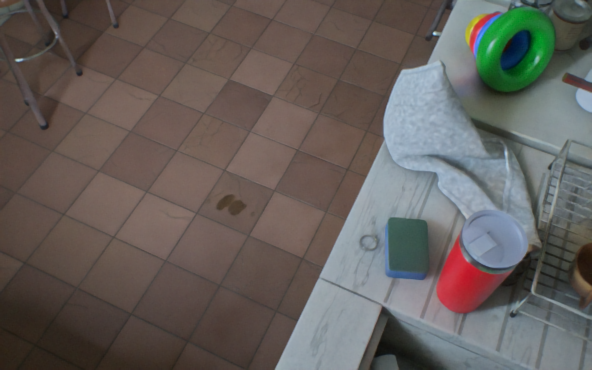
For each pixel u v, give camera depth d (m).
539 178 1.043
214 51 2.413
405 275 0.909
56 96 2.238
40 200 1.980
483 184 1.022
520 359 0.858
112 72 2.321
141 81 2.302
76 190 2.009
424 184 1.023
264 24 2.518
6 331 1.728
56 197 1.990
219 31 2.481
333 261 0.932
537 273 0.840
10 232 1.908
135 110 2.219
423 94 0.947
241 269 1.875
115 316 1.769
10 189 1.999
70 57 2.222
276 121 2.222
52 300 1.787
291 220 1.985
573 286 0.870
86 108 2.212
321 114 2.253
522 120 1.097
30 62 2.329
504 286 0.922
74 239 1.905
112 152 2.105
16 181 2.018
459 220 0.986
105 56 2.368
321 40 2.481
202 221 1.965
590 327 0.864
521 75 1.105
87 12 2.506
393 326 0.942
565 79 1.022
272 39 2.470
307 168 2.108
